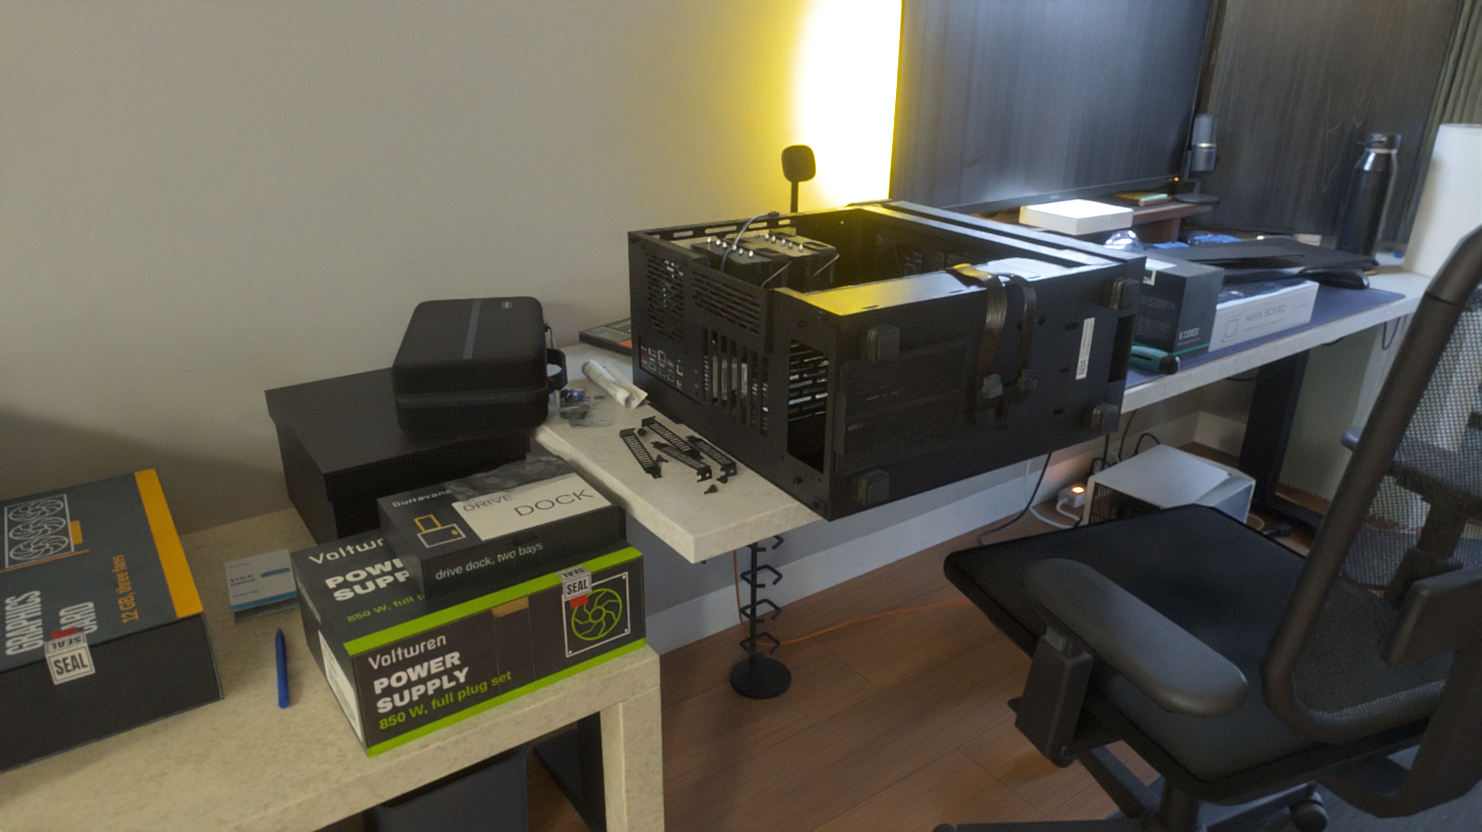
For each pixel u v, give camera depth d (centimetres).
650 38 151.4
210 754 87.5
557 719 96.4
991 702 181.2
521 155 145.3
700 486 102.7
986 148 170.8
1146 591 127.4
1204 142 202.0
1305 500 259.1
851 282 143.2
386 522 99.0
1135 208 200.7
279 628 104.6
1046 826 138.3
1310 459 258.6
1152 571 131.1
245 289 129.1
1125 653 91.0
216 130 121.5
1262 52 200.8
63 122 112.4
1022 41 167.5
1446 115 216.5
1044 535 144.0
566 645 96.7
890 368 92.7
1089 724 112.8
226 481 135.5
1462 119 213.7
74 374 120.9
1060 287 102.7
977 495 239.3
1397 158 199.1
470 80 137.5
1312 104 201.0
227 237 125.9
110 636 86.9
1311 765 100.4
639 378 127.1
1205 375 140.4
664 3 150.9
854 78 177.1
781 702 180.8
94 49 111.9
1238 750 99.5
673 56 154.7
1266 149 207.1
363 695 84.9
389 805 145.1
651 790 107.5
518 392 113.3
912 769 164.8
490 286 149.0
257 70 122.0
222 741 89.1
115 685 88.3
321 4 123.8
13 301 114.9
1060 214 176.0
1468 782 97.0
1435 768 93.8
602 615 98.2
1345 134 200.9
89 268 118.3
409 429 112.8
